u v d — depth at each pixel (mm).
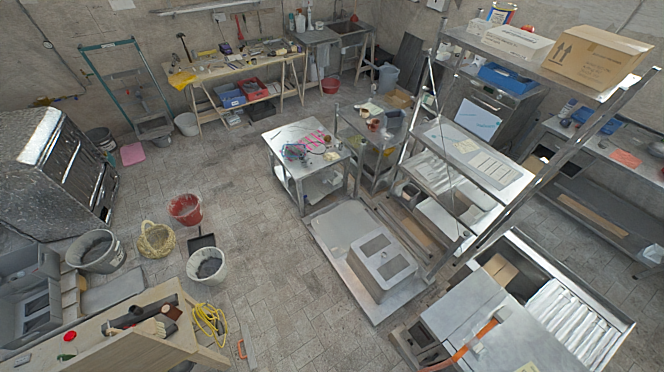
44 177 1987
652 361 1985
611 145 2277
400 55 4333
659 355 2011
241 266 2393
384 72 4281
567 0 2488
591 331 1696
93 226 2496
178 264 2392
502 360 1363
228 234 2601
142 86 3161
